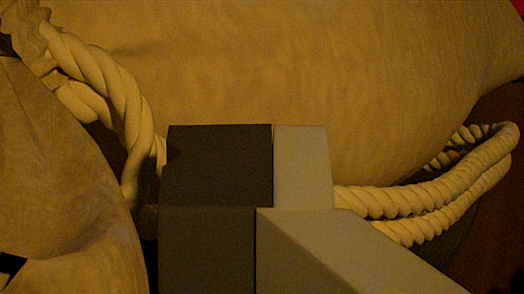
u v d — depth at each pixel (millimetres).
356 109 165
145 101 129
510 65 242
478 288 453
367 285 93
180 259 107
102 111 130
